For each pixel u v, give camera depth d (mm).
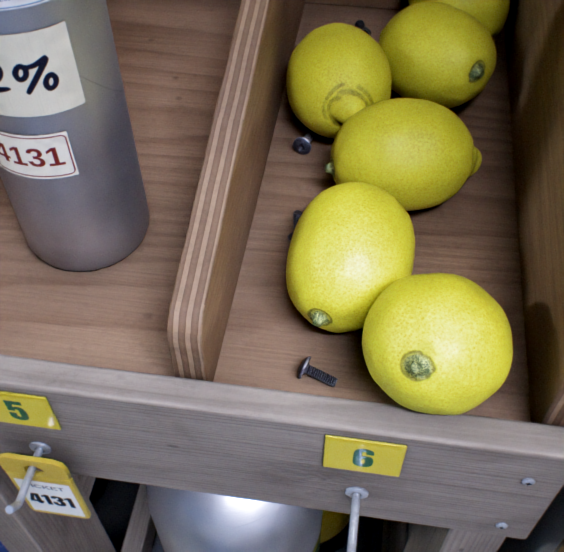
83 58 362
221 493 466
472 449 372
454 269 470
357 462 398
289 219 500
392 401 410
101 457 451
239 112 423
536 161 459
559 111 416
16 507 423
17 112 369
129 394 390
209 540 692
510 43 600
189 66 611
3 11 327
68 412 410
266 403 386
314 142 549
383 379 358
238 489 456
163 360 430
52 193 413
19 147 387
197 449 421
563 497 478
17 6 326
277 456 412
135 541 1089
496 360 350
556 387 360
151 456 439
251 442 404
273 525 694
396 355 346
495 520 433
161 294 460
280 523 698
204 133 557
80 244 447
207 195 400
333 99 497
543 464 372
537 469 377
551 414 372
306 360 412
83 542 806
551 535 495
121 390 392
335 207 407
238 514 687
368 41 510
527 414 404
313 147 545
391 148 449
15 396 402
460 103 539
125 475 467
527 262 452
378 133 451
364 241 393
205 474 447
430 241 485
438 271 469
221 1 674
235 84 433
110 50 382
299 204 508
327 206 410
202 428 400
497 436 372
